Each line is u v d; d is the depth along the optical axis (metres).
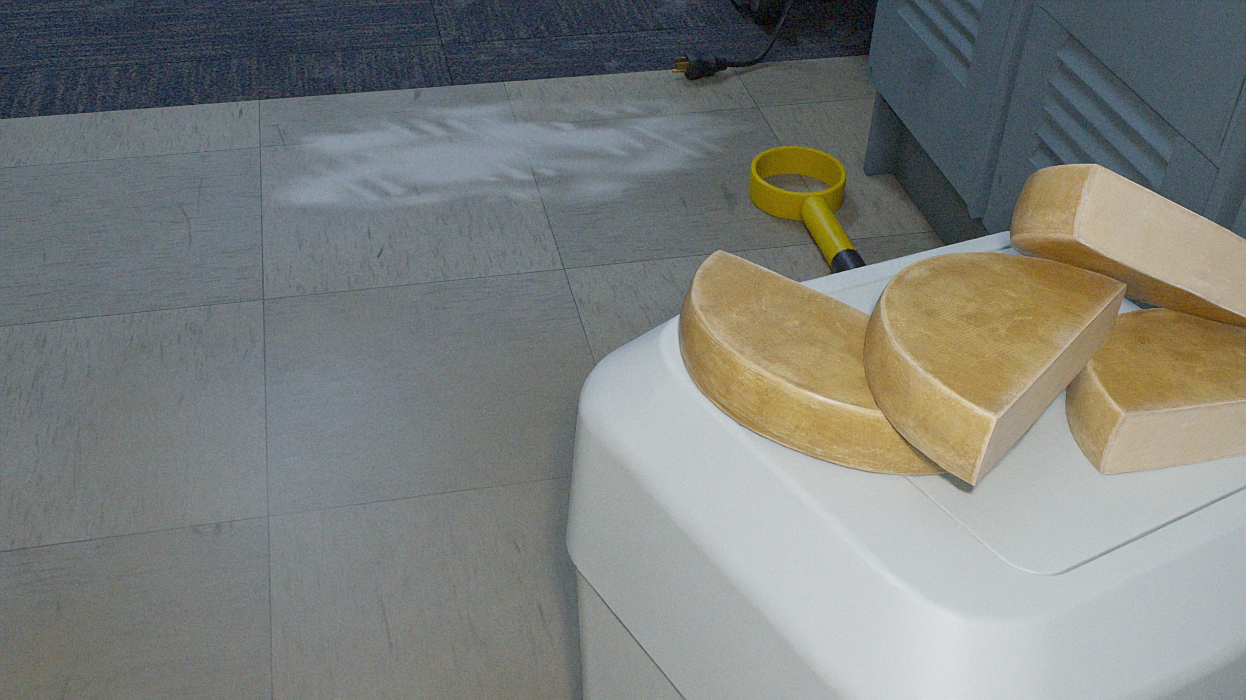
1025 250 0.523
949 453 0.434
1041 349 0.460
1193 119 0.917
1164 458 0.509
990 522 0.469
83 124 1.586
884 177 1.548
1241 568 0.490
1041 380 0.451
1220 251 0.513
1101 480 0.500
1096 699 0.443
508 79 1.710
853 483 0.476
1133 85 0.982
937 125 1.310
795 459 0.482
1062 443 0.516
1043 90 1.107
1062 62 1.091
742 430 0.492
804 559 0.461
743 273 0.533
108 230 1.413
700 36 1.827
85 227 1.416
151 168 1.513
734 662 0.498
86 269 1.356
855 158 1.580
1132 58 0.979
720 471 0.493
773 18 1.831
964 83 1.247
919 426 0.441
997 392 0.433
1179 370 0.519
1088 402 0.505
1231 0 0.865
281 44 1.768
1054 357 0.457
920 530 0.459
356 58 1.743
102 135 1.567
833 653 0.446
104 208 1.445
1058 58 1.087
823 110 1.671
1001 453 0.447
